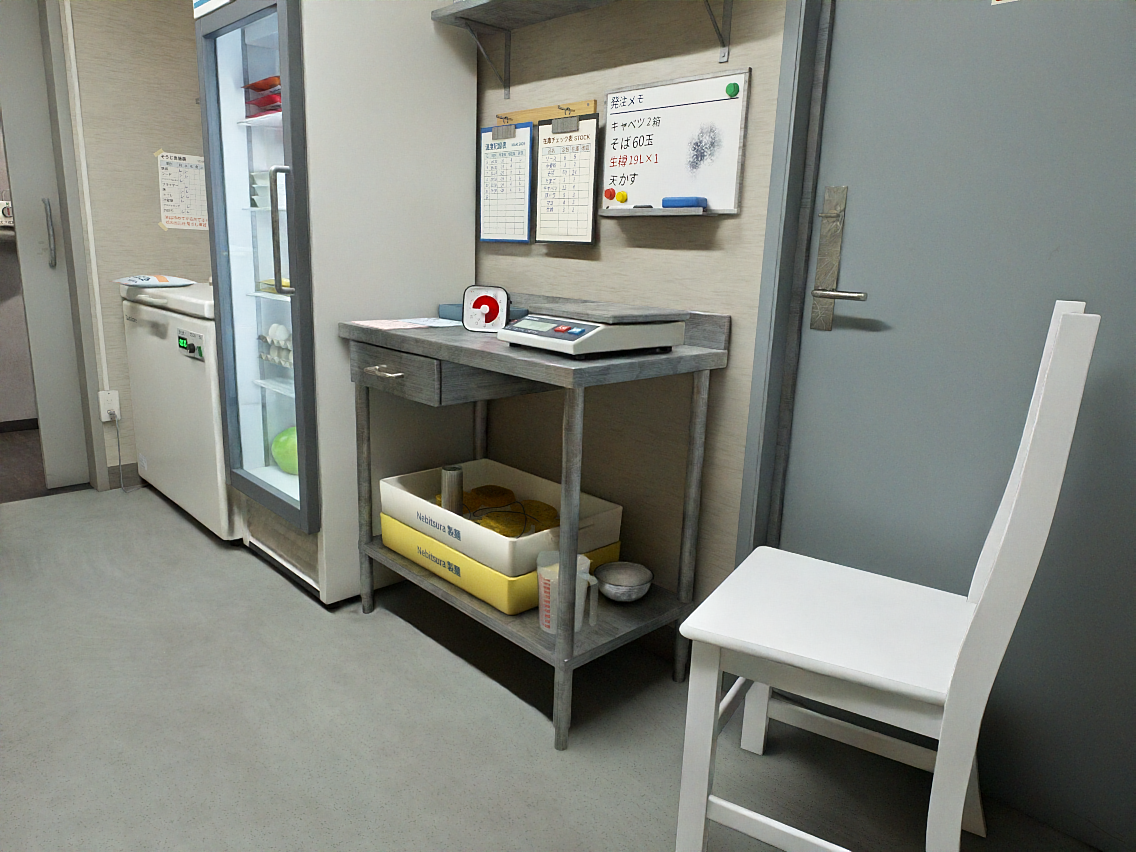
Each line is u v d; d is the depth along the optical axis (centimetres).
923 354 153.0
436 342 173.5
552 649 164.5
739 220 170.4
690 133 175.5
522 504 215.2
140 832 139.5
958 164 143.8
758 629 126.6
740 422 177.2
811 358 170.5
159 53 304.5
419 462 234.4
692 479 181.3
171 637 206.7
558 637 160.2
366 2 196.1
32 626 209.9
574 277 209.8
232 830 140.7
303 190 194.1
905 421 157.3
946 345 149.6
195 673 190.3
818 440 171.9
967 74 140.7
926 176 148.1
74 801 146.4
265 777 154.7
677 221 182.6
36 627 209.4
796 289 168.8
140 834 139.0
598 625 175.6
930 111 146.1
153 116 307.2
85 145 293.4
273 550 248.1
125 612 219.4
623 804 150.7
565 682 162.0
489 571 180.7
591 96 196.8
